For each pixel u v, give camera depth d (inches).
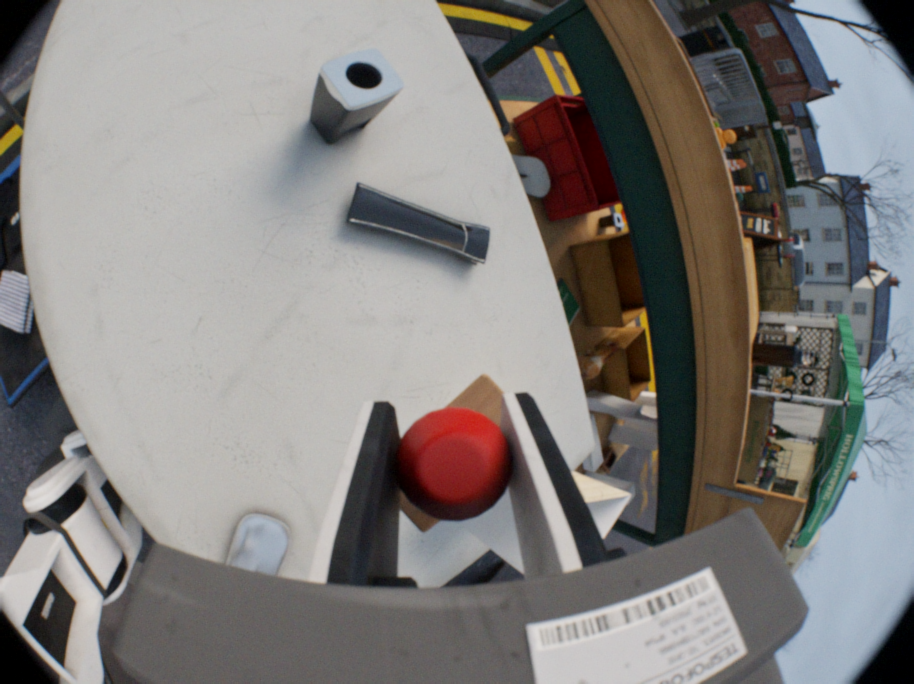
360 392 12.66
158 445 8.44
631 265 48.24
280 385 11.02
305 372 11.50
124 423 7.67
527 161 40.16
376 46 11.52
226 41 7.86
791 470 189.03
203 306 9.37
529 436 2.90
